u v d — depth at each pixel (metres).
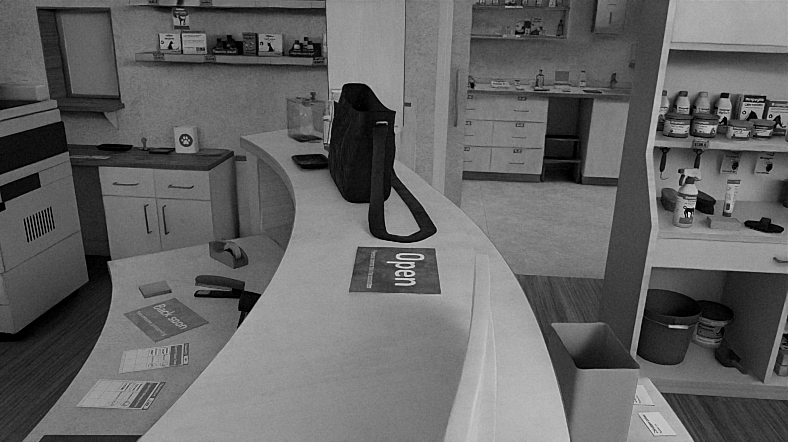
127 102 3.548
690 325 2.523
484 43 6.067
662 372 2.550
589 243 4.321
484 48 6.083
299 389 0.697
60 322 3.036
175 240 3.372
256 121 3.516
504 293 1.137
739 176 2.703
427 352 0.782
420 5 3.229
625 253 2.603
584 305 3.367
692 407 2.481
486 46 6.075
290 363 0.749
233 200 3.628
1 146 2.629
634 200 2.517
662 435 1.117
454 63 3.470
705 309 2.746
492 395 0.695
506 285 1.172
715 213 2.538
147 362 1.385
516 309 1.075
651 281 2.903
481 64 6.136
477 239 1.415
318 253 1.100
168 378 1.327
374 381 0.716
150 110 3.551
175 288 1.765
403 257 1.087
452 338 0.818
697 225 2.378
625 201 2.641
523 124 5.682
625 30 5.909
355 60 2.310
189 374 1.344
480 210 5.013
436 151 3.474
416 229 1.239
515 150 5.769
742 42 2.243
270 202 2.268
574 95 5.529
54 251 3.035
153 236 3.376
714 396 2.559
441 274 1.023
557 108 6.182
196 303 1.677
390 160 1.371
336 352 0.776
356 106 1.649
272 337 0.809
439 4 3.219
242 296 1.562
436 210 1.366
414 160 3.464
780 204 2.693
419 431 0.631
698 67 2.569
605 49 5.983
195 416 0.645
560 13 5.901
